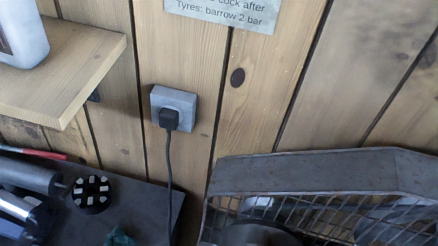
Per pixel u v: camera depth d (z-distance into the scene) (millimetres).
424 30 451
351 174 442
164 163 837
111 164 908
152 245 760
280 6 477
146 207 820
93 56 525
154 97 627
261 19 492
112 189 843
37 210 754
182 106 626
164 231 784
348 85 542
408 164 429
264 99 609
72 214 789
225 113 660
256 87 594
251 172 507
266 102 613
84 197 782
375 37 474
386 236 533
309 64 531
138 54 602
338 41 492
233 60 564
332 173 453
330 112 591
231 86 606
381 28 463
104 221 786
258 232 501
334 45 498
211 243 638
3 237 739
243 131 685
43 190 777
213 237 654
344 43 492
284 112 620
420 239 525
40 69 494
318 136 641
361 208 495
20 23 436
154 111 655
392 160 434
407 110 552
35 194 813
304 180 462
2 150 886
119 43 557
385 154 444
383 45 480
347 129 610
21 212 740
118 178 865
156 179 903
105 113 752
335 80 541
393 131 591
